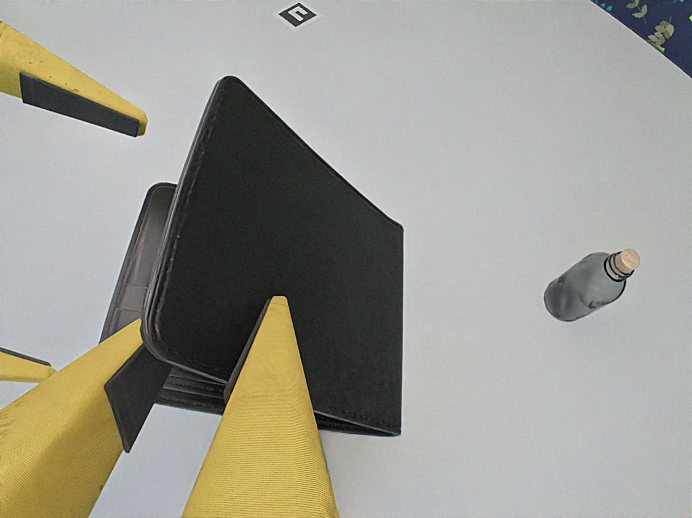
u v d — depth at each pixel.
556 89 0.466
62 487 0.064
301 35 0.479
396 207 0.403
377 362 0.160
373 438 0.331
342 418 0.138
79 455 0.070
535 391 0.347
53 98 0.142
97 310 0.358
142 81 0.449
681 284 0.385
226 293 0.114
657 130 0.454
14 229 0.383
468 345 0.359
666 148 0.445
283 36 0.477
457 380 0.349
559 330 0.366
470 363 0.354
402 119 0.439
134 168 0.409
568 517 0.310
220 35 0.476
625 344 0.363
